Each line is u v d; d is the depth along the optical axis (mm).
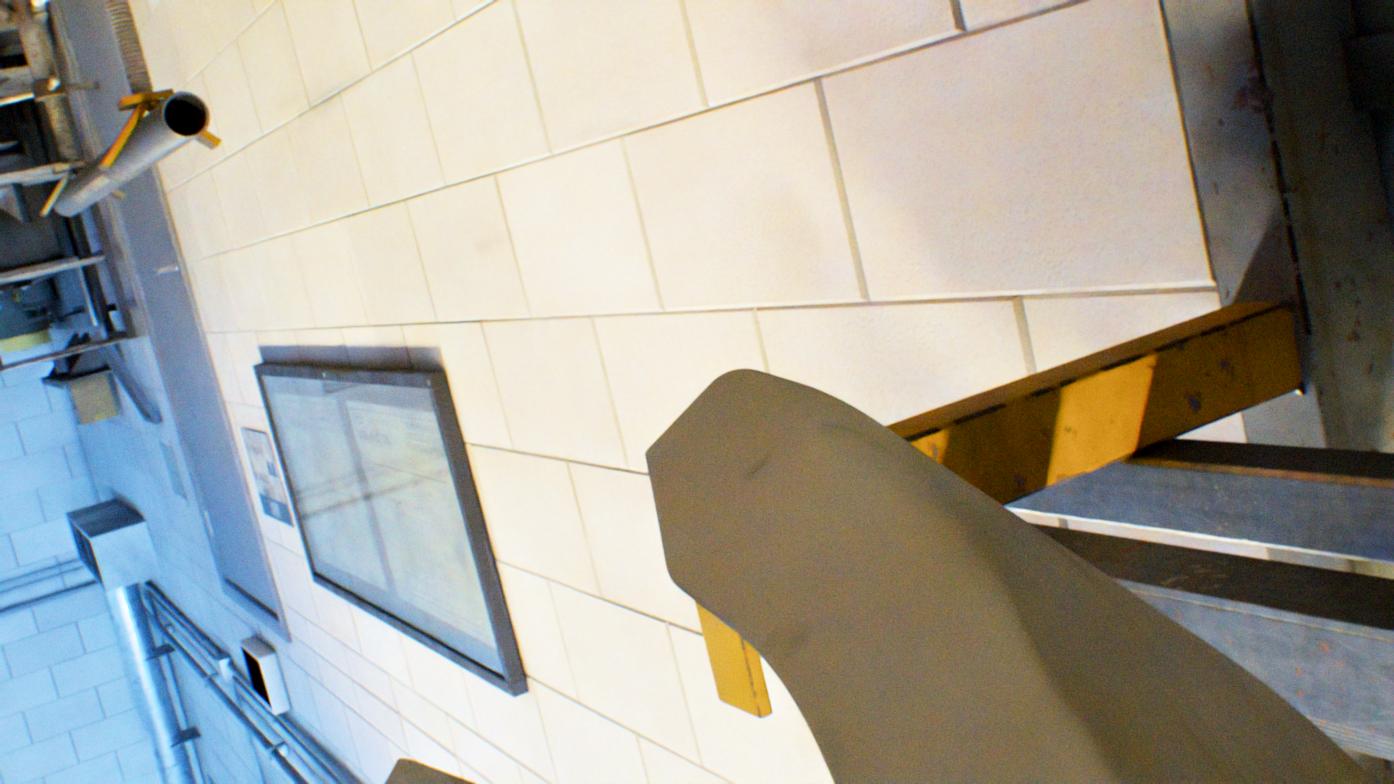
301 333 3266
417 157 2289
